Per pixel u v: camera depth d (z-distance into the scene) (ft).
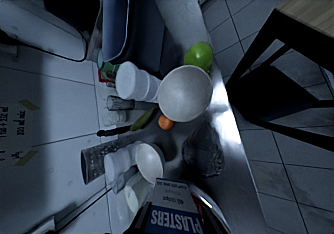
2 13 0.877
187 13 0.666
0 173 0.698
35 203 0.791
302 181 1.786
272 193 2.049
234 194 0.523
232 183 0.527
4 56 0.831
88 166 0.795
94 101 1.398
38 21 1.078
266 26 0.544
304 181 1.771
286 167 1.907
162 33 0.782
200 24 0.610
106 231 1.155
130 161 1.305
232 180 0.527
